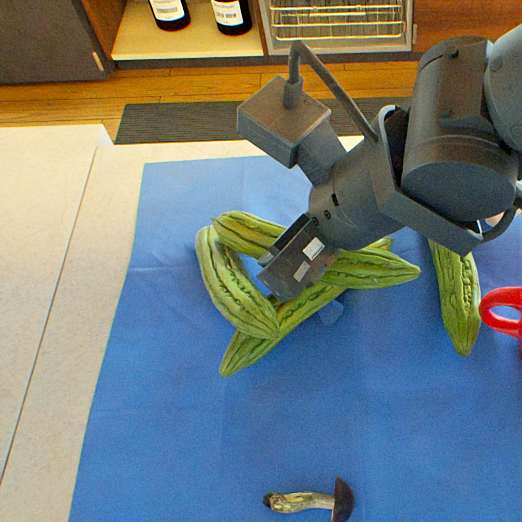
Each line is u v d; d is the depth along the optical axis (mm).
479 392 464
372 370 469
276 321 410
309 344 486
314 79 2065
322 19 2087
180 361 475
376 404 455
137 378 466
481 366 477
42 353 477
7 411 450
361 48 2006
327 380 467
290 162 356
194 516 410
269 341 456
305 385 464
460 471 431
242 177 587
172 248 537
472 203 293
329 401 455
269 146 354
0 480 422
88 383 464
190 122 1927
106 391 460
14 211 558
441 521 411
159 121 1924
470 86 260
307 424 448
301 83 342
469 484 426
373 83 2059
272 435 443
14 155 599
